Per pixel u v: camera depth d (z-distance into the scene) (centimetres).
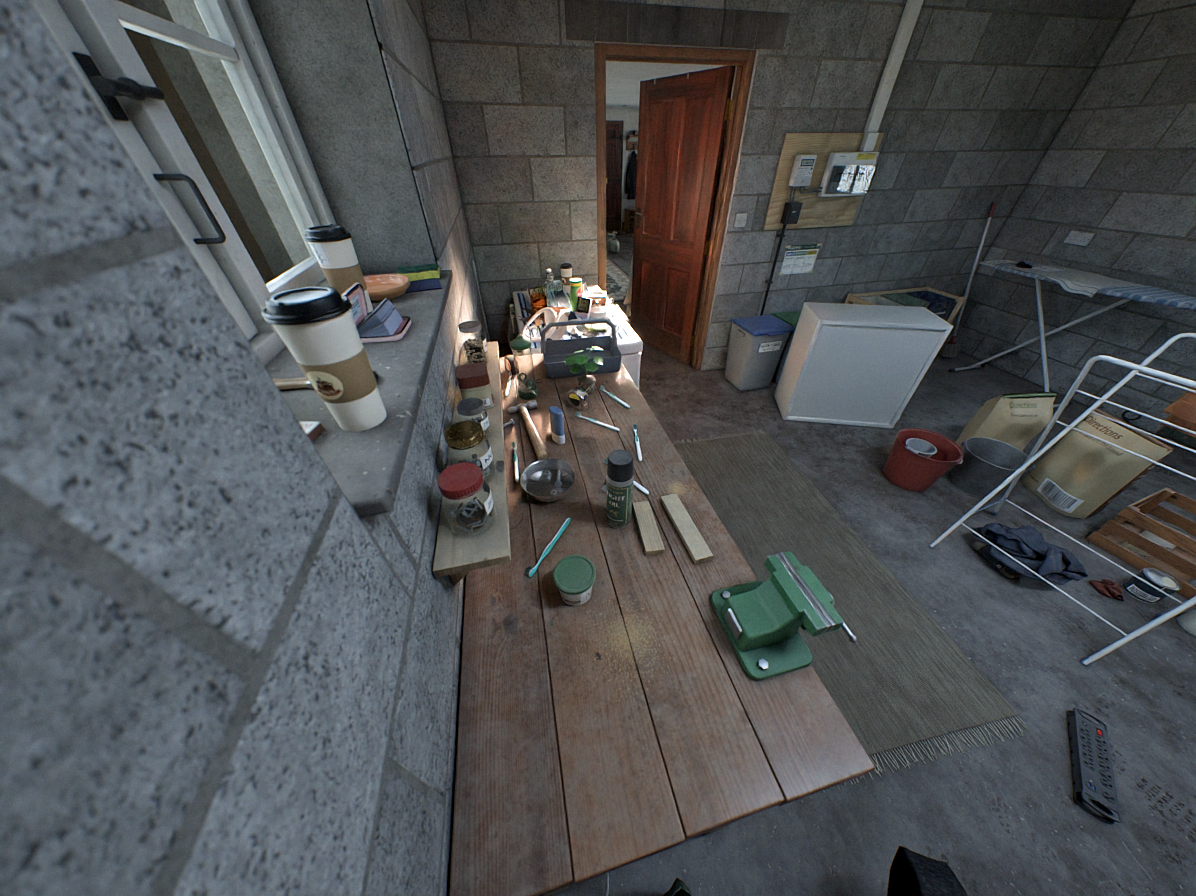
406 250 110.5
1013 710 135.9
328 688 30.9
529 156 218.5
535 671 66.9
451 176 187.0
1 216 15.3
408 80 111.2
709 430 270.6
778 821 114.1
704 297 306.0
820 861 107.8
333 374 44.0
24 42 17.1
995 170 293.4
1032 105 270.5
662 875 105.8
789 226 278.5
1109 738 130.1
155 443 19.9
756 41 211.9
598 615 74.8
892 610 164.6
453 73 191.1
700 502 98.5
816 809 116.1
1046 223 299.9
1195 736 130.6
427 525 63.1
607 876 98.1
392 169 99.0
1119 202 263.9
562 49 195.4
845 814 115.3
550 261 255.1
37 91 17.3
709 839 111.1
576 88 205.7
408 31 126.3
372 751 35.9
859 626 159.3
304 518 31.1
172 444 20.8
